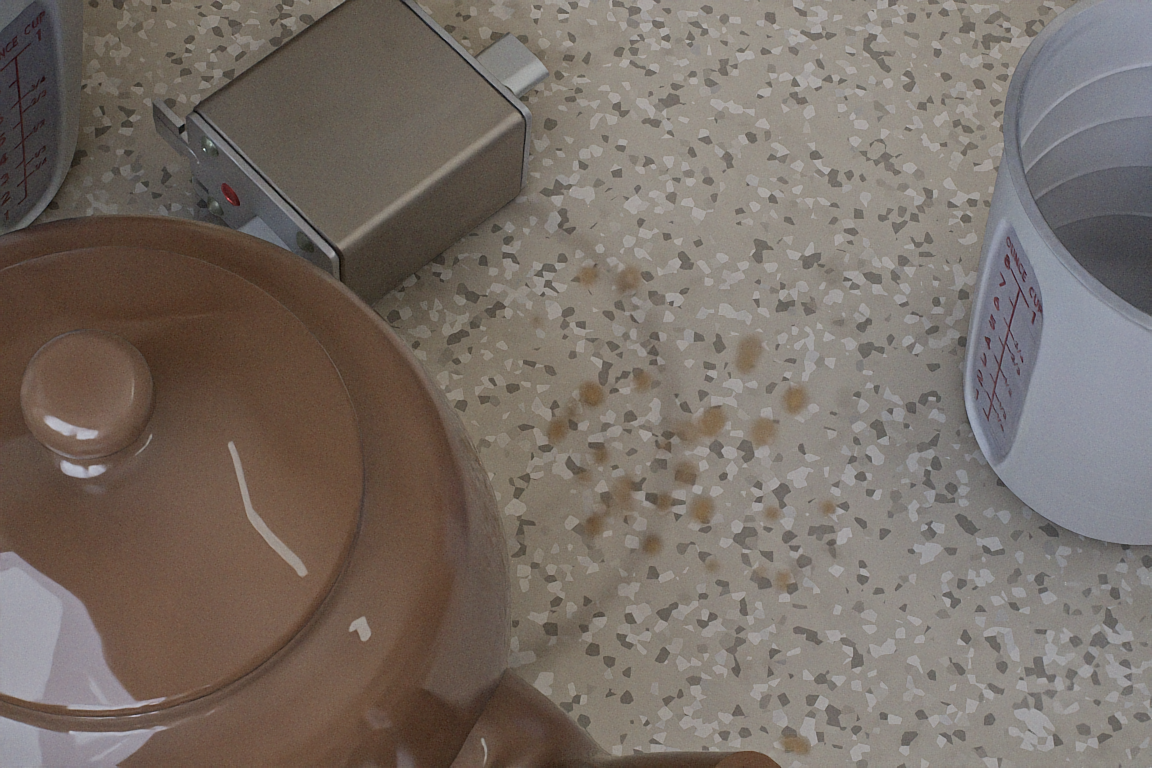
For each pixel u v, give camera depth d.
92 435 0.388
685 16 0.588
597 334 0.552
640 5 0.589
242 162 0.531
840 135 0.577
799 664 0.522
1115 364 0.465
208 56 0.576
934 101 0.583
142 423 0.392
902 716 0.519
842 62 0.586
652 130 0.574
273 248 0.452
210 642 0.402
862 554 0.534
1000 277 0.494
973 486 0.542
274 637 0.406
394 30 0.546
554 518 0.533
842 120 0.579
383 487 0.427
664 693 0.518
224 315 0.425
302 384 0.422
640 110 0.577
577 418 0.543
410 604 0.423
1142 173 0.537
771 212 0.567
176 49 0.576
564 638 0.522
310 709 0.412
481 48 0.581
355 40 0.545
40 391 0.389
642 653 0.521
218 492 0.406
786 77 0.583
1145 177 0.538
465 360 0.547
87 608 0.399
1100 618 0.531
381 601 0.420
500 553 0.455
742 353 0.552
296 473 0.413
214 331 0.421
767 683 0.520
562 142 0.572
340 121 0.536
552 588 0.526
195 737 0.407
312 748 0.412
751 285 0.559
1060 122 0.511
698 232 0.564
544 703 0.457
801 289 0.560
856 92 0.582
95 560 0.400
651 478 0.538
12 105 0.506
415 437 0.435
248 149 0.532
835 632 0.526
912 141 0.578
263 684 0.410
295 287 0.445
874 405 0.549
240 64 0.575
